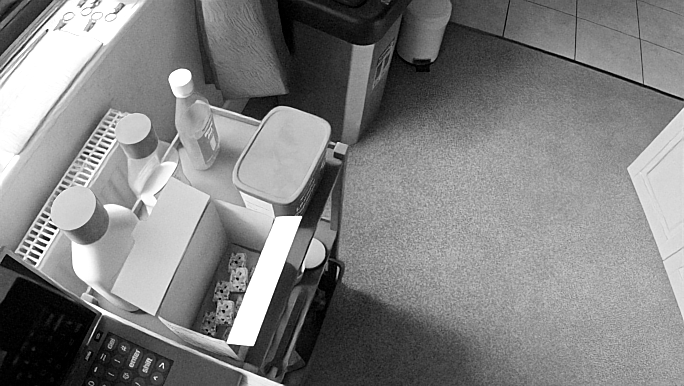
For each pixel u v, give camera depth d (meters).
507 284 1.493
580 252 1.565
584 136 1.822
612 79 2.001
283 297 0.725
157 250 0.574
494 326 1.421
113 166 0.927
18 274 0.471
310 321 1.318
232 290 0.693
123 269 0.544
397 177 1.668
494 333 1.410
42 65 0.850
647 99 1.959
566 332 1.420
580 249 1.570
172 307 0.596
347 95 1.457
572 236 1.594
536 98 1.903
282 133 0.751
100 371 0.587
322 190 0.824
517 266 1.526
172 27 1.155
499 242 1.567
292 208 0.719
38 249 0.840
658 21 2.259
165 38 1.141
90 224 0.514
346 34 1.217
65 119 0.875
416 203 1.621
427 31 1.774
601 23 2.197
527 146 1.775
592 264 1.544
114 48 0.958
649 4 2.328
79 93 0.894
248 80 1.288
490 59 1.996
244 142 0.864
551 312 1.452
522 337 1.407
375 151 1.717
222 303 0.678
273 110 0.771
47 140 0.841
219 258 0.738
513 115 1.847
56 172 0.892
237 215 0.665
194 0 1.211
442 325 1.415
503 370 1.353
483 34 2.074
